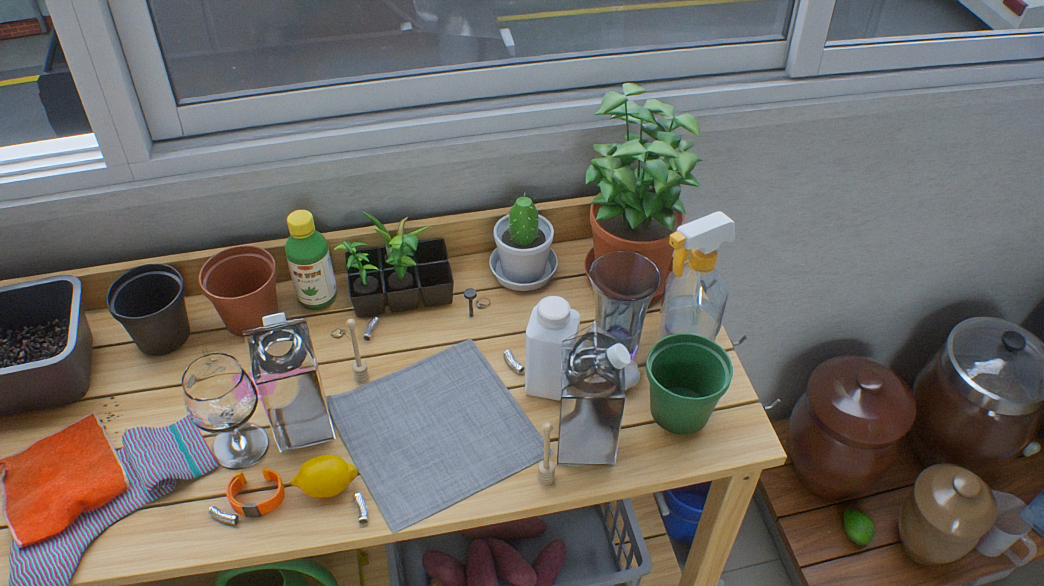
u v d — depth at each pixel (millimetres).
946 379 1619
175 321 1123
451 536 1611
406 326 1198
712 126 1280
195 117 1131
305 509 991
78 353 1069
